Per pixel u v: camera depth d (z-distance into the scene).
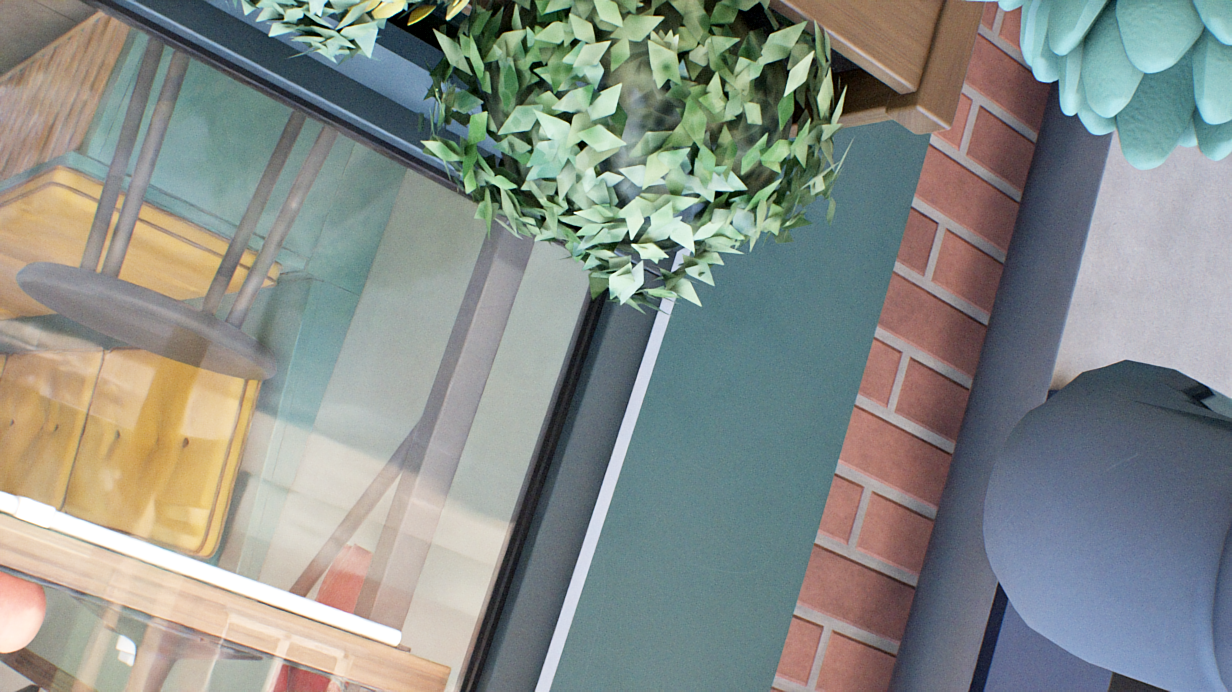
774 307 1.612
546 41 1.134
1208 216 1.968
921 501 1.721
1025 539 0.094
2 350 4.097
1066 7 0.211
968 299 1.765
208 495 2.429
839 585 1.655
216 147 2.415
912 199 1.720
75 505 2.960
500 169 1.198
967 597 1.610
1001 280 1.721
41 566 1.368
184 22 1.302
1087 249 1.839
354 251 2.539
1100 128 0.227
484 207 1.229
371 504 1.731
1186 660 0.087
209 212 2.412
